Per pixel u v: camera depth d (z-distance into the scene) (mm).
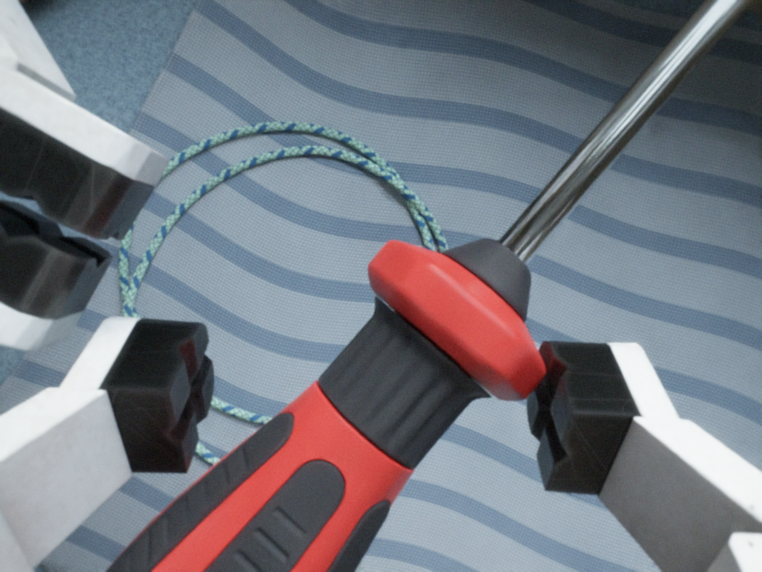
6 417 72
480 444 268
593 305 269
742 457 270
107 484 83
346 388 84
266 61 268
